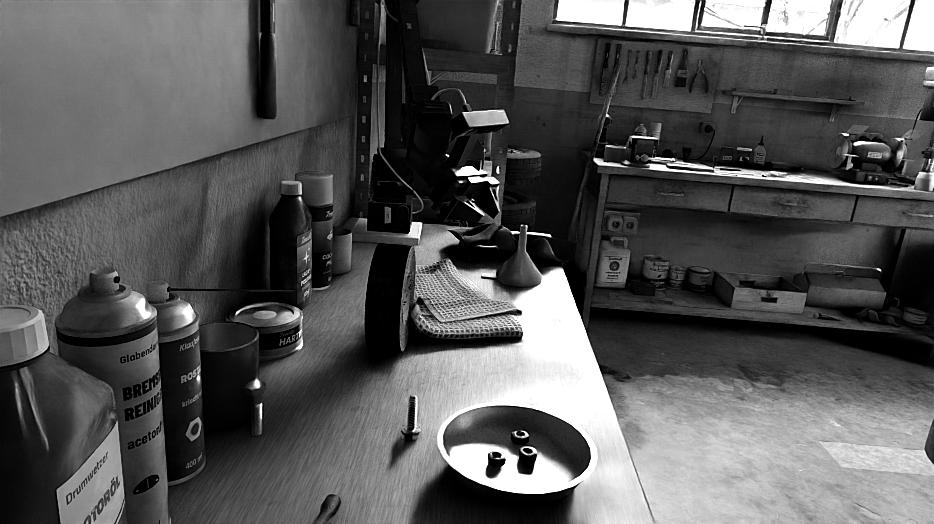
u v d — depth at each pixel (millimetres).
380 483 601
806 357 3297
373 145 1957
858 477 2272
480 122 948
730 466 2274
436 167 1010
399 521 553
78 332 430
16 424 318
